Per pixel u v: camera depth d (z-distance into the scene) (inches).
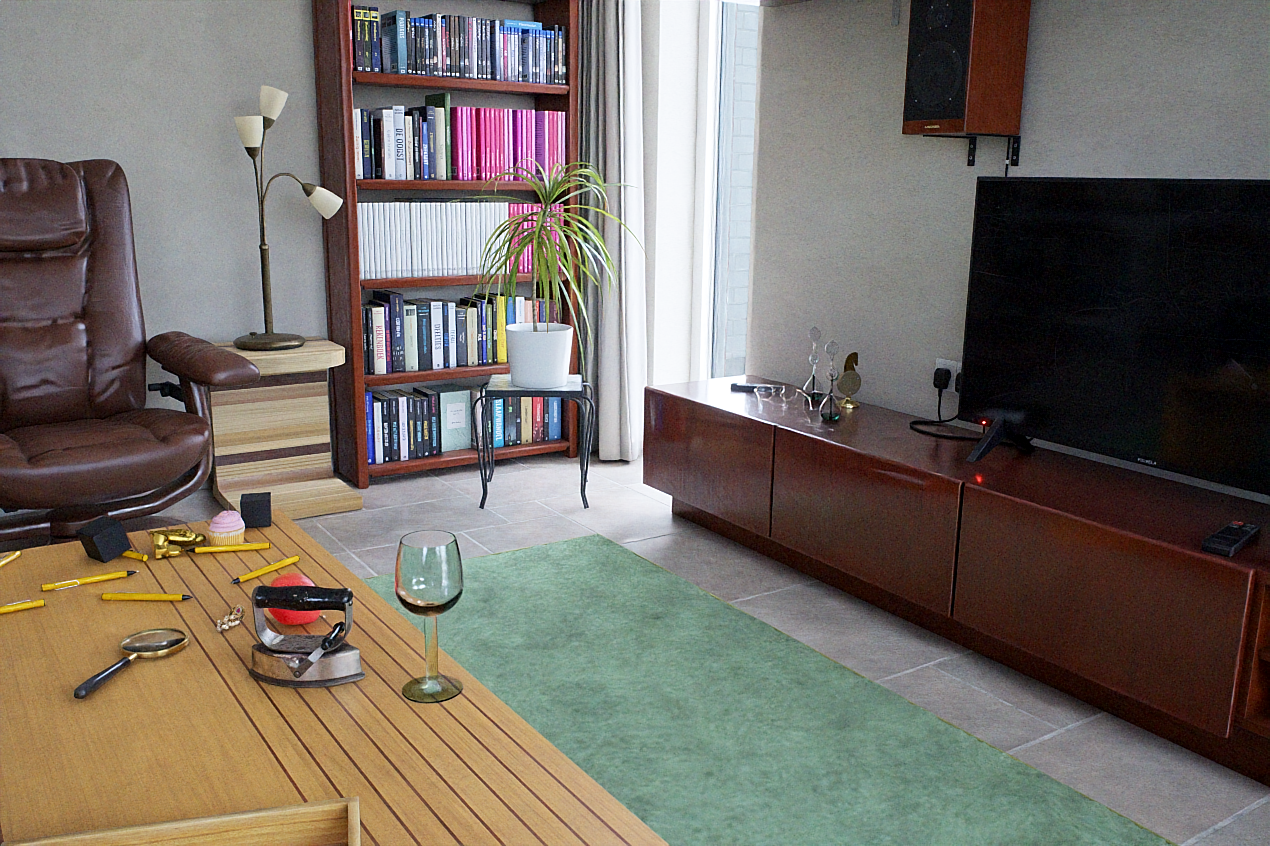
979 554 87.62
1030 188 91.53
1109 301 86.52
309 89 136.23
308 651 53.45
